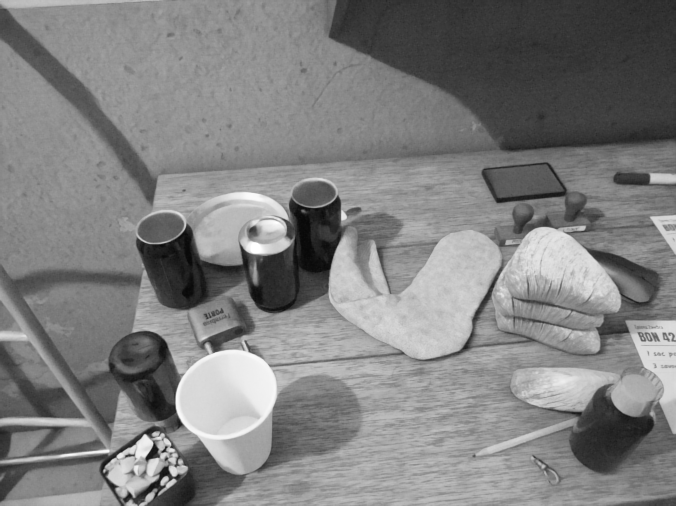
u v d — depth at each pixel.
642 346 0.662
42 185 0.894
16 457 1.272
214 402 0.564
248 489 0.552
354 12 0.748
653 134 0.953
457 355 0.657
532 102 0.881
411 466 0.566
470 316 0.681
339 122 0.869
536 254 0.604
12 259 1.001
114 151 0.863
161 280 0.663
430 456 0.573
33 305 1.094
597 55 0.834
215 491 0.551
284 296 0.679
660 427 0.593
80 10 0.709
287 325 0.690
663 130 0.950
